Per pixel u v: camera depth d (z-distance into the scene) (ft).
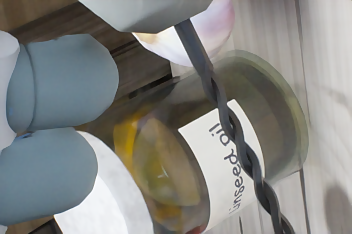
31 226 1.984
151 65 1.861
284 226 0.728
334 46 1.506
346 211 1.649
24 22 1.857
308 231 1.754
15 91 0.787
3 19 1.824
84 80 0.810
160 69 1.877
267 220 1.839
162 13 0.683
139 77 1.851
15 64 0.790
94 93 0.818
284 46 1.596
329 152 1.619
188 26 0.714
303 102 1.617
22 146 0.878
